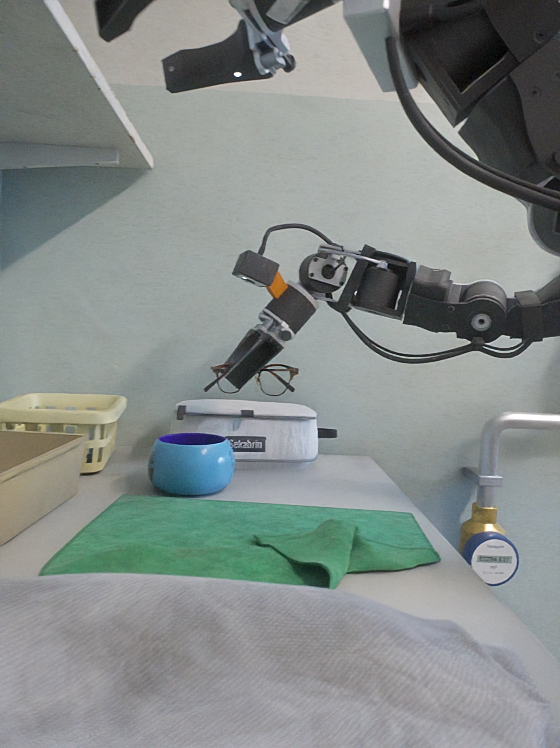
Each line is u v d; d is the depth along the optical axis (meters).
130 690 0.266
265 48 0.426
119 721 0.251
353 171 0.938
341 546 0.486
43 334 0.941
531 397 0.975
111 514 0.587
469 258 0.955
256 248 0.942
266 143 0.930
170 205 0.933
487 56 0.333
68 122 0.724
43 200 0.926
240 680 0.278
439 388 0.969
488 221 0.951
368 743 0.249
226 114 0.925
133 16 0.369
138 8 0.363
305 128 0.931
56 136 0.780
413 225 0.948
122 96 0.918
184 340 0.949
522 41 0.315
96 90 0.623
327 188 0.939
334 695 0.276
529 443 0.981
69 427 0.953
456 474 0.980
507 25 0.315
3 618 0.276
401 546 0.538
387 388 0.966
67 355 0.945
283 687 0.277
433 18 0.316
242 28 0.422
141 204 0.931
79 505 0.621
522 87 0.307
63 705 0.254
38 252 0.931
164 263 0.939
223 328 0.950
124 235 0.934
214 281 0.944
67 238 0.931
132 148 0.815
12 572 0.445
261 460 0.817
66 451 0.606
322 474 0.819
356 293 0.747
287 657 0.290
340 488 0.746
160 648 0.284
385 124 0.934
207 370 0.954
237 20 0.915
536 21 0.312
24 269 0.932
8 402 0.773
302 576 0.453
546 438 0.981
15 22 0.491
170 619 0.295
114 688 0.266
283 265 0.945
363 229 0.945
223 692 0.272
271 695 0.273
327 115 0.930
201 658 0.284
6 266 0.931
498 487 0.984
